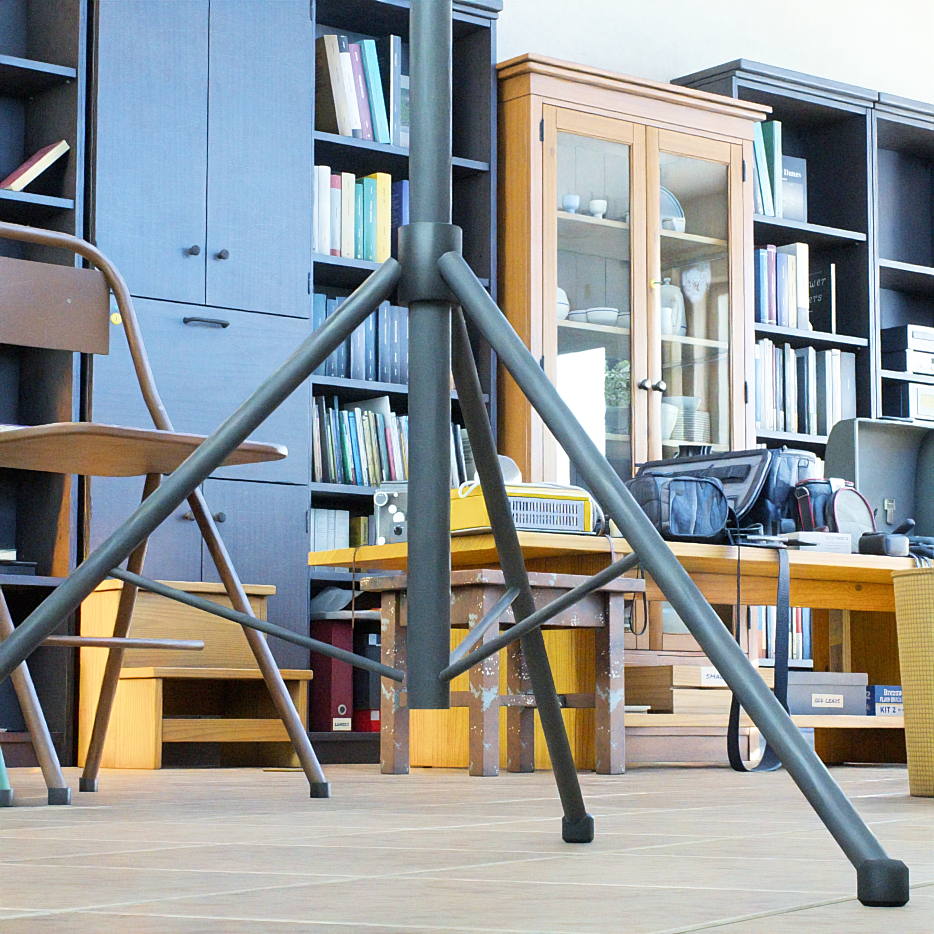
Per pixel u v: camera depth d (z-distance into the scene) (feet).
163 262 18.855
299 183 19.737
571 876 4.661
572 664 16.432
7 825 7.104
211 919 3.598
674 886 4.378
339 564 17.434
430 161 5.006
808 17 25.299
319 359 4.976
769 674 18.134
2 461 10.282
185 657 17.795
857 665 20.304
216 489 18.977
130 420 18.545
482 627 5.285
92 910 3.776
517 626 4.695
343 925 3.489
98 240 18.508
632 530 4.422
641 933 3.362
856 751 20.246
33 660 18.524
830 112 24.192
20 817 7.746
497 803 9.251
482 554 16.415
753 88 23.291
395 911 3.758
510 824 7.207
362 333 20.284
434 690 4.885
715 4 24.449
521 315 20.936
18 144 19.227
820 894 4.171
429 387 4.953
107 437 9.430
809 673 18.494
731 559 16.862
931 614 10.203
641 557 4.399
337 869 4.881
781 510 18.378
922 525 21.304
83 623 17.867
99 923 3.524
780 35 25.009
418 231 4.970
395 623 15.224
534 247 20.921
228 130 19.346
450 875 4.686
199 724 17.211
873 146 24.286
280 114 19.678
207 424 18.978
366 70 20.429
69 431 9.350
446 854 5.472
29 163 18.623
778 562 17.151
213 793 10.639
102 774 15.083
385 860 5.218
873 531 18.422
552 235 21.062
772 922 3.561
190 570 18.763
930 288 25.494
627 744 21.116
